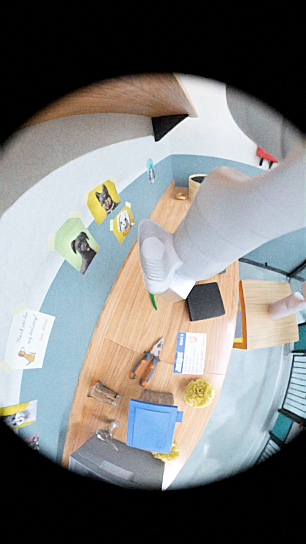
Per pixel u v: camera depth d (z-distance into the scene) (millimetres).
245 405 707
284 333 431
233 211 53
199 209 76
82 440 201
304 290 276
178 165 736
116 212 372
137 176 408
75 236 249
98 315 405
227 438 532
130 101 95
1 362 82
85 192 228
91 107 74
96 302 384
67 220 213
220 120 309
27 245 141
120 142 240
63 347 255
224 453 413
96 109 90
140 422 190
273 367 823
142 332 430
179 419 191
